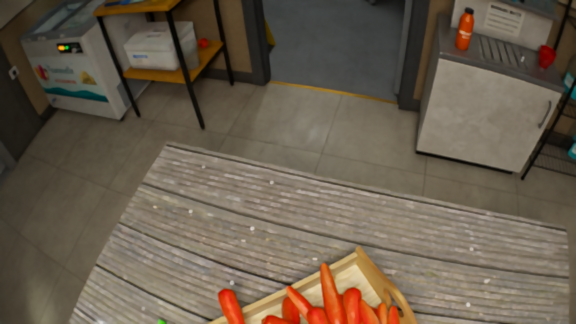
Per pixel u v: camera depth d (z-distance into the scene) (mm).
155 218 897
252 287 773
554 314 648
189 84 1893
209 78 2530
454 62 1400
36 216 1766
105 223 1747
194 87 2474
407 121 2162
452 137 1731
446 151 1820
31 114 2188
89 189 1905
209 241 852
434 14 1662
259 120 2212
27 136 2185
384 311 653
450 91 1523
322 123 2172
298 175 976
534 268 743
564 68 1555
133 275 786
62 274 1520
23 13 1782
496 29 1449
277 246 841
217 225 882
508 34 1440
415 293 744
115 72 2026
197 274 794
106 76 1949
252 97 2359
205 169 1002
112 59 1897
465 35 1342
